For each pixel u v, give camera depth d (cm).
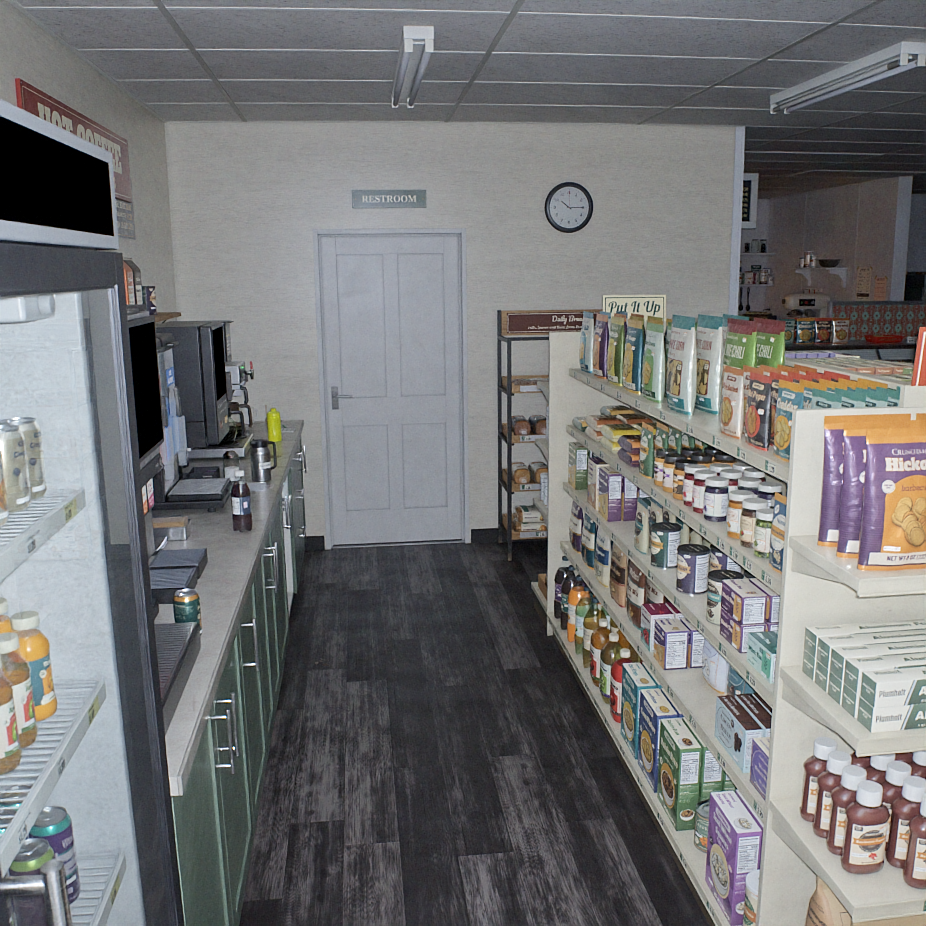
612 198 582.0
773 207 1171.0
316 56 382.5
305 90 454.4
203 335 338.5
